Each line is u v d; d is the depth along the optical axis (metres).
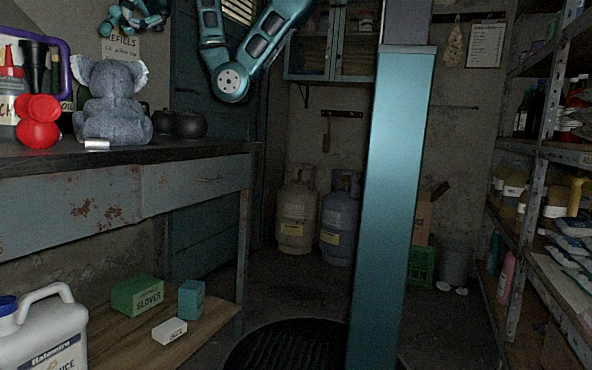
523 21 1.833
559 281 0.909
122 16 0.670
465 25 1.972
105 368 0.874
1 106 0.629
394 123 0.632
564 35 1.029
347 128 2.311
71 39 0.978
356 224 2.077
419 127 0.624
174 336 1.004
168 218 1.444
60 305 0.734
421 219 1.874
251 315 1.528
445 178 2.110
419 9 0.609
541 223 1.330
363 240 0.676
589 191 1.234
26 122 0.545
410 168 0.637
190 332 1.044
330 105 2.338
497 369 1.261
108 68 0.703
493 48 1.899
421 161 0.632
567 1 1.040
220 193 0.992
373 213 0.664
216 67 0.749
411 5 0.611
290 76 2.106
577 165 0.813
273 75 2.172
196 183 0.883
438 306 1.731
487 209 1.910
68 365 0.711
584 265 0.837
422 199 2.157
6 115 0.633
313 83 2.199
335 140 2.354
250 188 1.168
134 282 1.147
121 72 0.715
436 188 2.137
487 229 2.025
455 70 2.019
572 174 1.476
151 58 1.253
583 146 0.803
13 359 0.609
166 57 1.320
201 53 0.749
